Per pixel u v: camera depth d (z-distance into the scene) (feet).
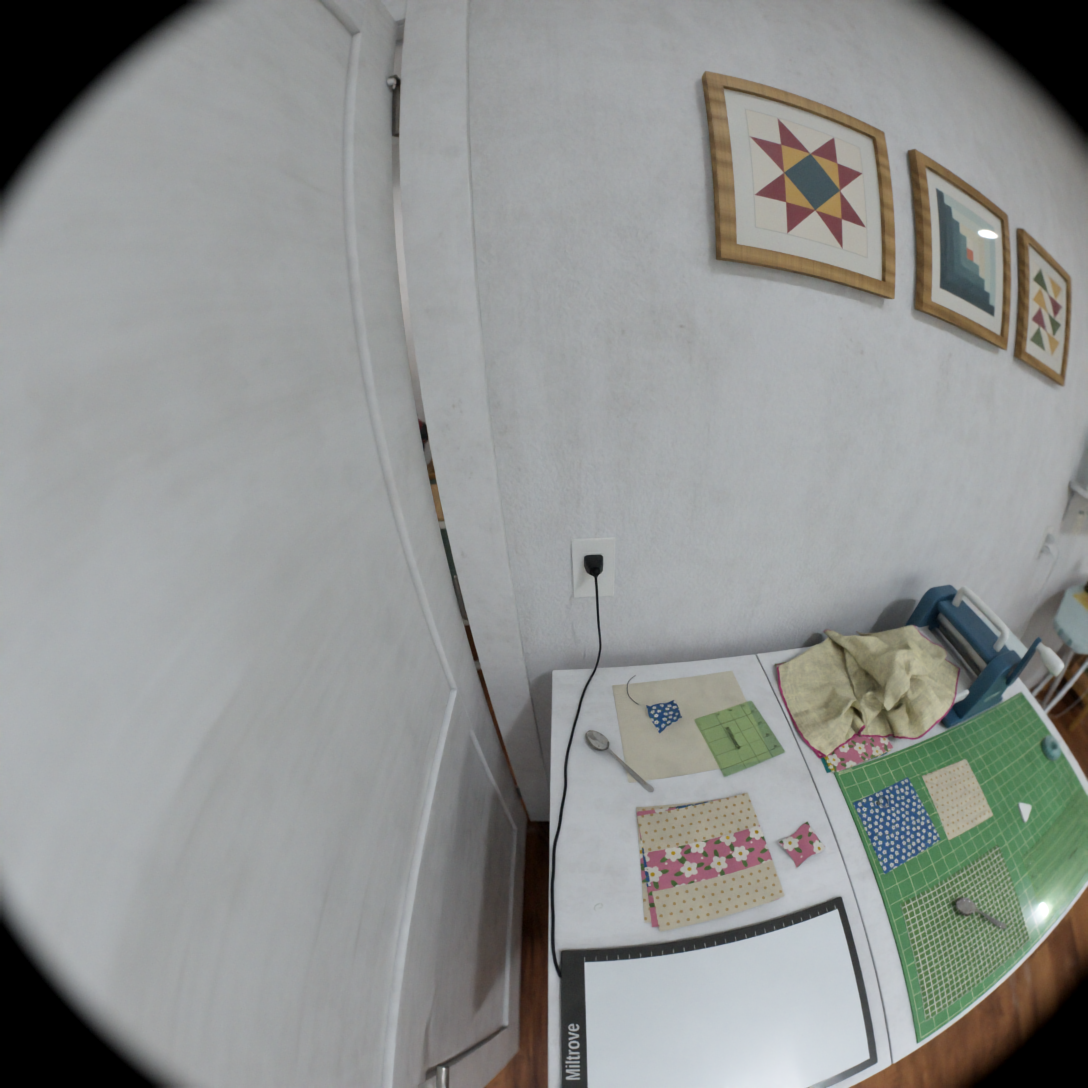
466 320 1.372
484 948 1.746
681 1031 0.626
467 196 1.083
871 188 0.912
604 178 1.093
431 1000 0.863
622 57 0.714
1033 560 2.138
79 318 0.186
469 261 1.239
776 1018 0.578
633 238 1.240
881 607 2.324
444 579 1.959
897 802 1.231
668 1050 0.562
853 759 1.505
